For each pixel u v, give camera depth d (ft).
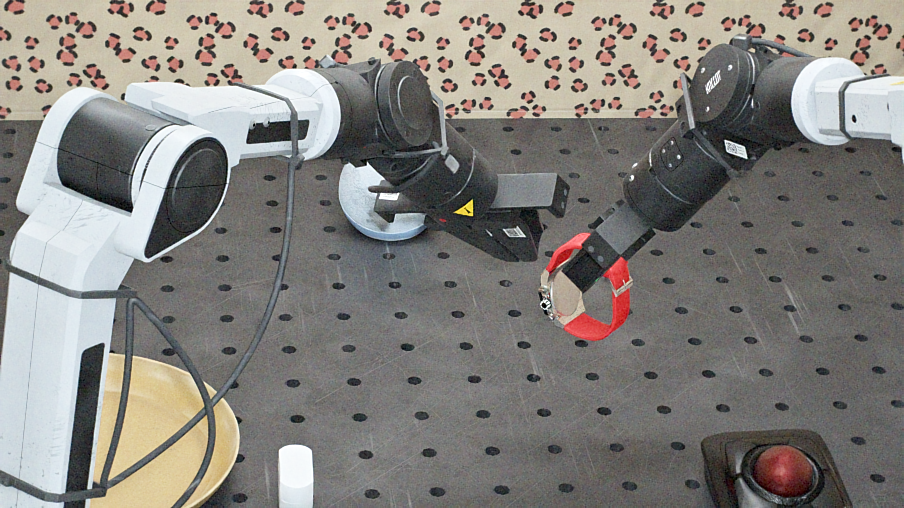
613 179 6.758
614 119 7.146
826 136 4.398
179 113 3.704
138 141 3.640
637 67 7.066
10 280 3.650
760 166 6.906
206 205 3.718
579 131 7.048
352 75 4.268
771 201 6.695
